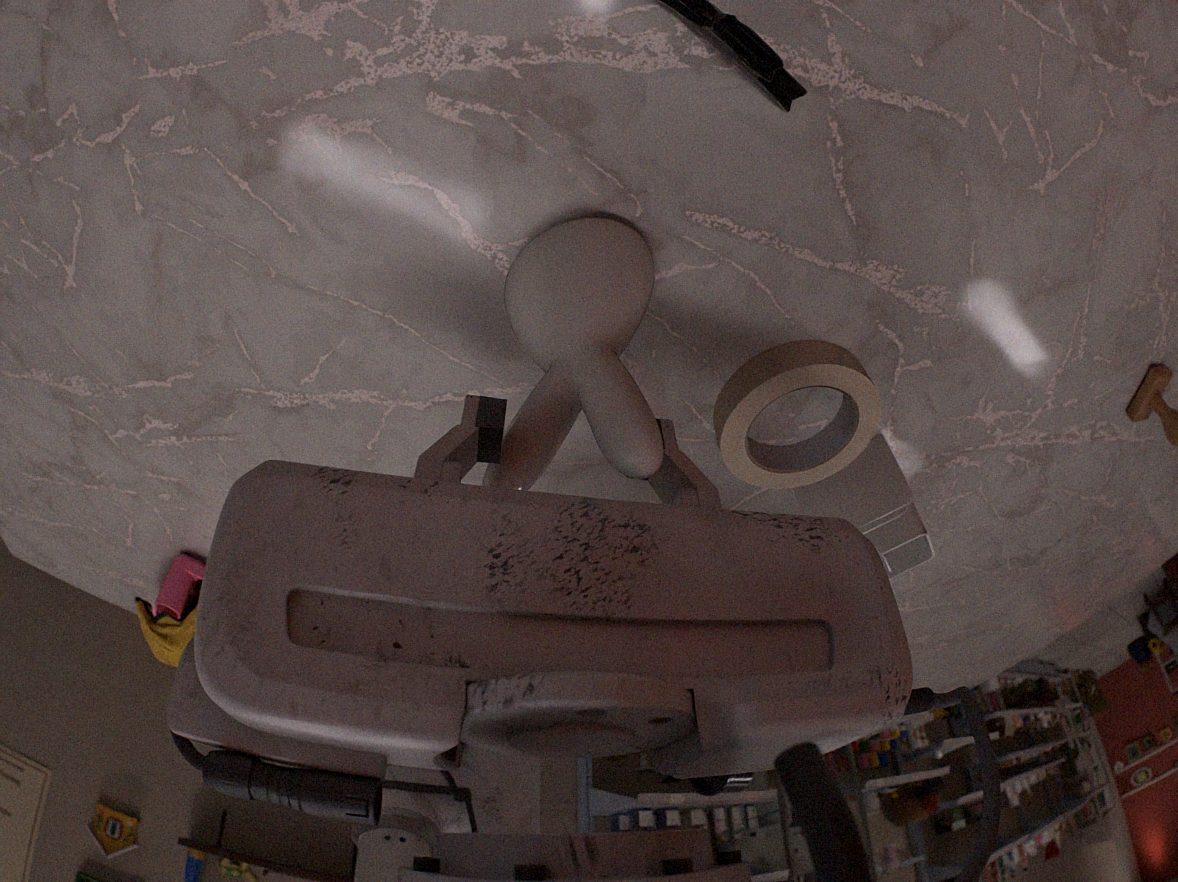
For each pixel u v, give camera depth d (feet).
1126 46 0.542
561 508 0.491
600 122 0.764
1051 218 0.834
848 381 1.034
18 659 3.152
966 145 0.754
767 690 0.386
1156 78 0.565
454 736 0.336
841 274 0.956
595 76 0.712
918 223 0.873
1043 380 1.148
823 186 0.834
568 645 0.410
